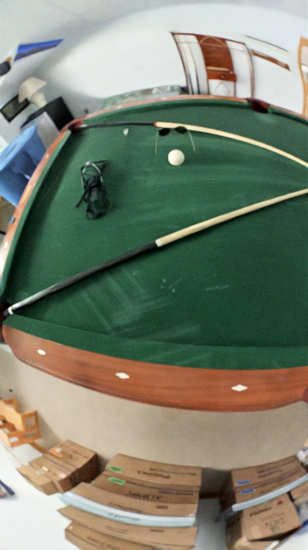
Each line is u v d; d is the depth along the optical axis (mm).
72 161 761
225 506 348
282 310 407
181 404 369
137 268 521
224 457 844
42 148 1124
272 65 515
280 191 495
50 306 550
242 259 466
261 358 354
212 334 432
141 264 522
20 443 814
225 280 461
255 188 516
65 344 458
